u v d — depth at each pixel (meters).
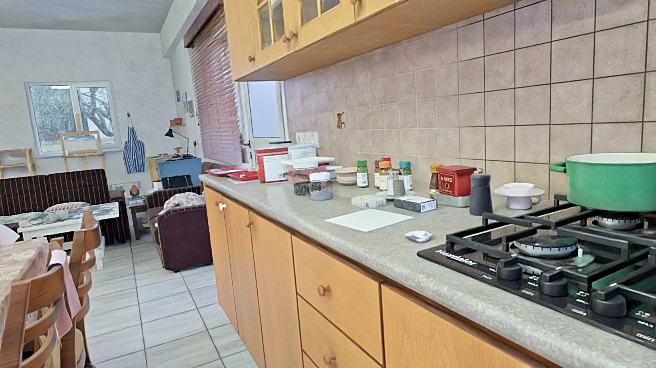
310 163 1.392
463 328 0.597
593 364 0.407
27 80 6.064
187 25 4.940
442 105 1.372
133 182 6.870
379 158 1.749
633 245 0.679
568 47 0.974
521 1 1.064
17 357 0.834
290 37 1.513
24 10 5.159
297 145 1.970
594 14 0.913
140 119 6.853
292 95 2.485
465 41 1.247
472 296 0.556
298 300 1.205
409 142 1.554
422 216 1.009
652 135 0.847
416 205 1.051
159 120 6.997
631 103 0.873
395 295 0.741
